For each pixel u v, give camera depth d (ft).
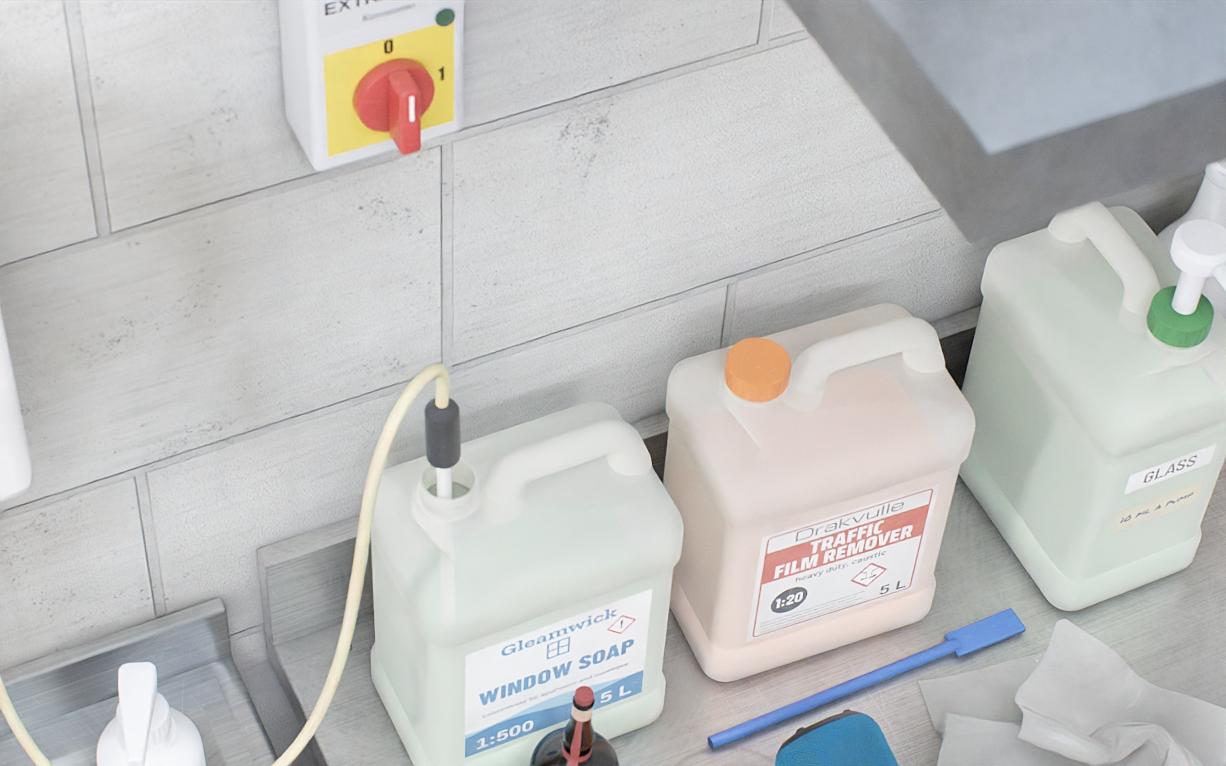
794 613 6.090
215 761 6.024
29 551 5.659
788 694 6.196
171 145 4.953
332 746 6.050
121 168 4.939
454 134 5.281
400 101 4.720
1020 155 3.184
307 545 6.022
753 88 5.590
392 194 5.332
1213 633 6.361
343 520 6.075
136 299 5.224
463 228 5.508
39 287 5.076
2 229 4.918
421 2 4.704
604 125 5.465
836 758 5.737
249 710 6.102
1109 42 3.205
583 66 5.302
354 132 4.875
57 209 4.944
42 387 5.292
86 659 5.956
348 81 4.770
